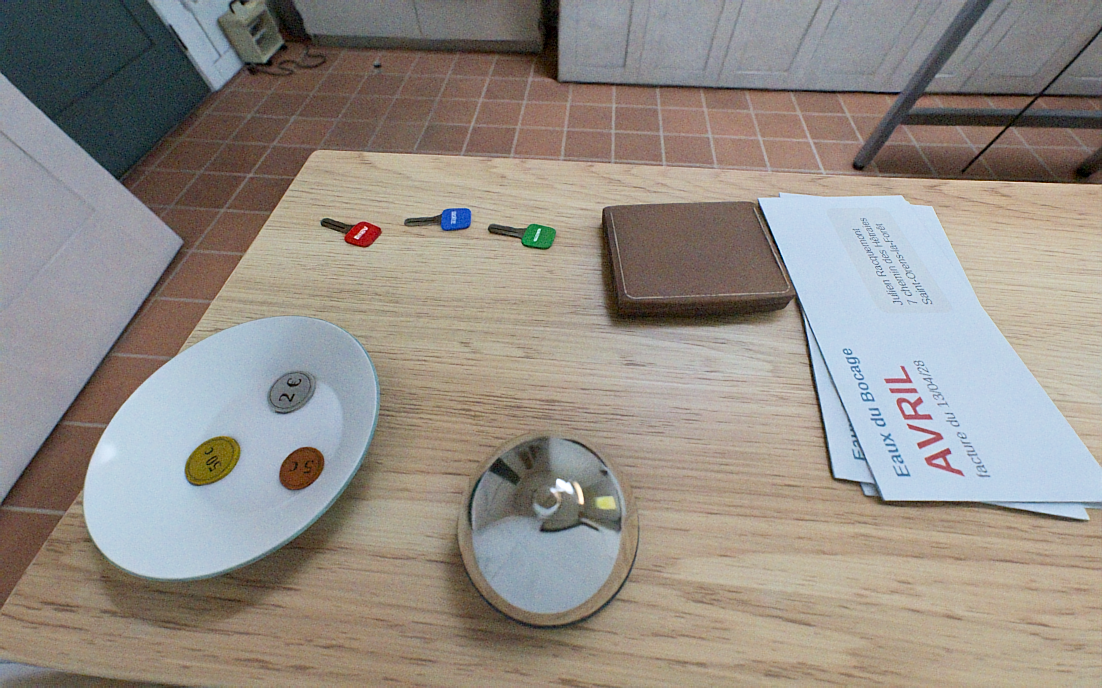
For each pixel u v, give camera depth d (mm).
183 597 189
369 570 193
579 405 236
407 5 1973
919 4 1597
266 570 194
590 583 157
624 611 183
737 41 1741
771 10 1650
